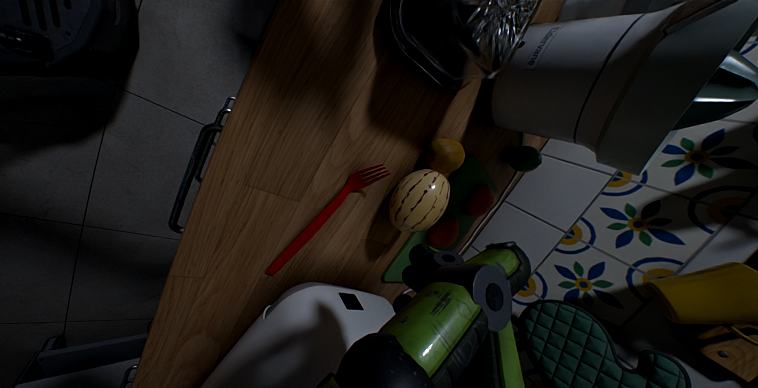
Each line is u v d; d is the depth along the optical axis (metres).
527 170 0.386
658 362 0.253
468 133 0.316
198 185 0.888
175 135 0.763
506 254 0.062
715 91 0.148
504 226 0.505
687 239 0.297
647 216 0.336
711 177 0.295
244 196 0.195
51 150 0.609
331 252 0.293
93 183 0.701
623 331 0.319
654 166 0.345
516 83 0.242
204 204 0.180
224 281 0.229
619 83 0.168
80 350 0.849
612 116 0.174
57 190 0.659
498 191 0.479
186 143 0.793
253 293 0.259
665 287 0.258
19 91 0.523
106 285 0.880
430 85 0.237
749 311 0.205
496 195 0.484
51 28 0.383
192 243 0.190
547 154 0.479
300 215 0.237
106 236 0.796
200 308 0.230
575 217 0.410
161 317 0.210
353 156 0.234
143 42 0.606
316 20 0.154
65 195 0.676
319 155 0.213
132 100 0.656
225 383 0.224
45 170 0.622
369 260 0.350
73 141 0.627
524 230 0.471
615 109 0.171
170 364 0.248
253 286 0.253
